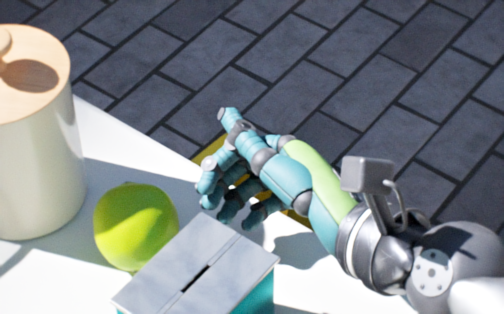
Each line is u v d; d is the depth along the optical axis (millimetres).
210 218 796
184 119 2034
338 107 2050
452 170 1939
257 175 805
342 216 756
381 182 659
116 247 836
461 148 1976
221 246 778
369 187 655
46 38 854
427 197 1898
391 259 707
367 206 750
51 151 840
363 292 859
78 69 2131
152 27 2217
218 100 2068
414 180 1926
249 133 814
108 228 837
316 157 799
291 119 2030
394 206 740
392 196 1901
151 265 767
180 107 2058
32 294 860
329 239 761
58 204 883
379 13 2241
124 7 2262
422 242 703
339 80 2103
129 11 2252
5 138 805
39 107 802
